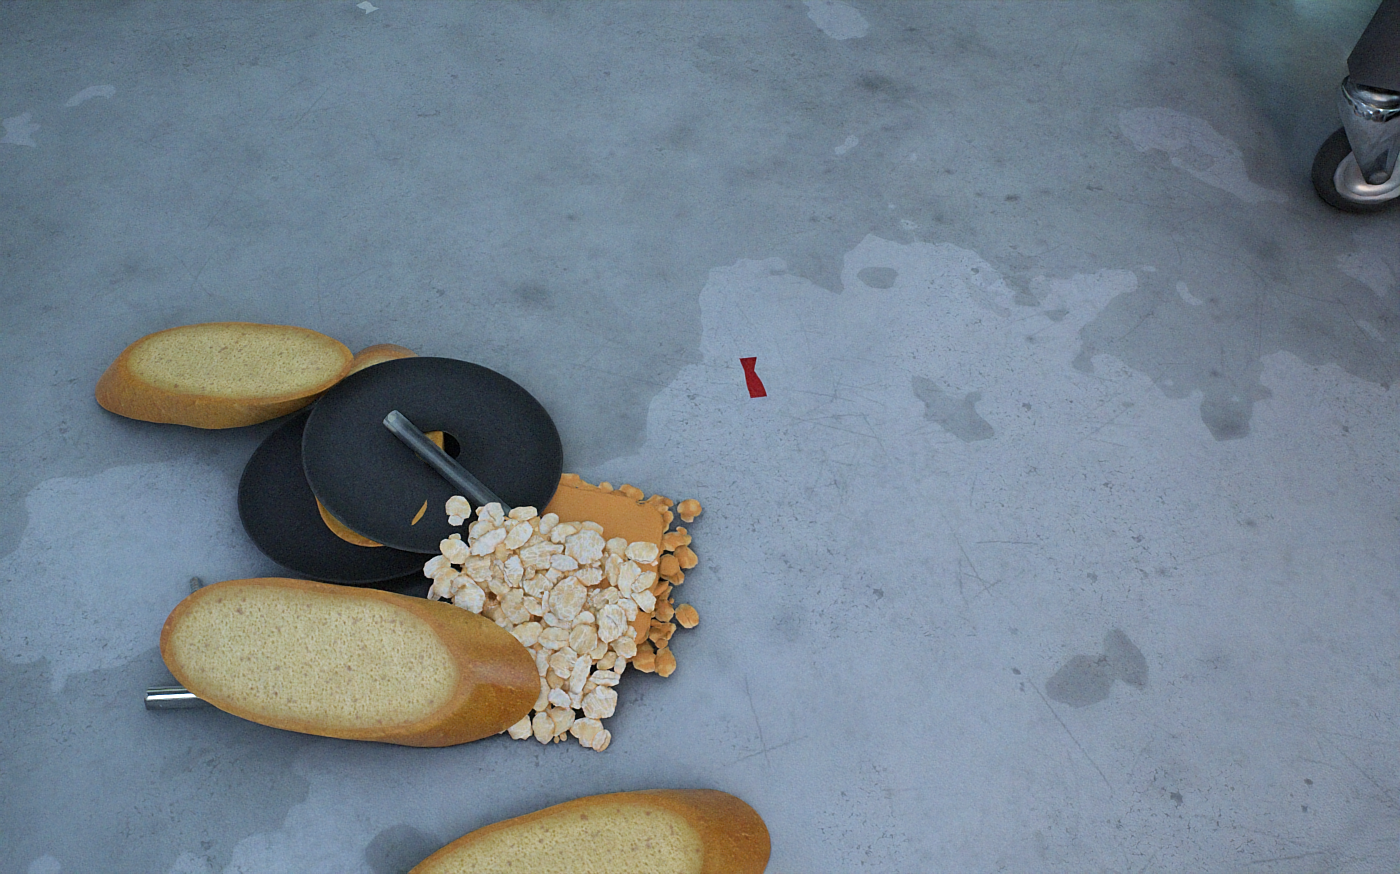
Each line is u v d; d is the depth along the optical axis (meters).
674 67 0.757
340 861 0.411
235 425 0.511
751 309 0.610
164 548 0.493
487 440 0.514
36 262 0.603
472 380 0.538
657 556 0.495
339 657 0.426
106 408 0.534
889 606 0.494
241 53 0.740
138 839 0.412
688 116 0.722
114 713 0.443
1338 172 0.670
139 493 0.511
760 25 0.798
